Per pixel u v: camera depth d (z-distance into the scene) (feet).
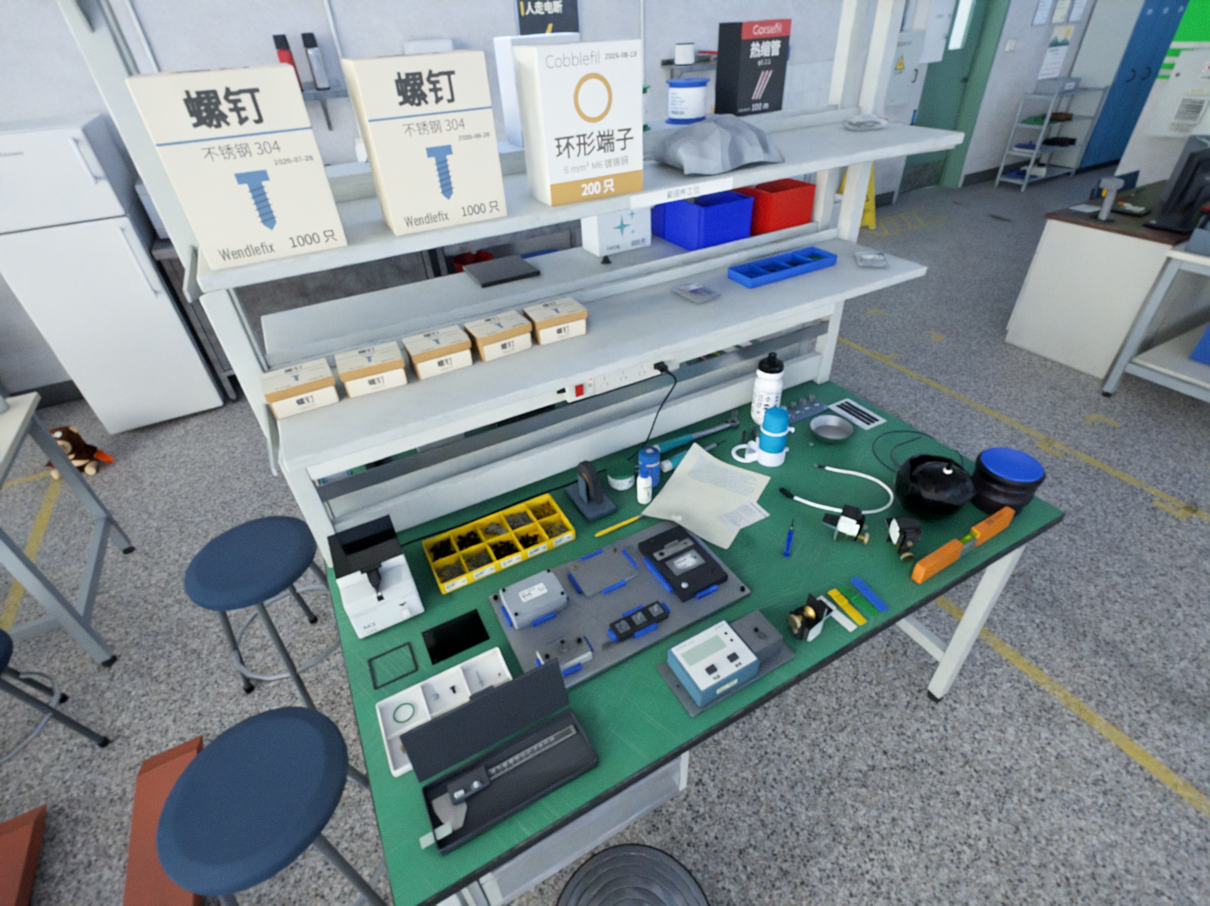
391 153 2.441
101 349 9.594
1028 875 4.665
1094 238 9.918
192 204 2.209
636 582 3.929
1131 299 9.737
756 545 4.201
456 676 3.460
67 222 8.632
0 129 8.296
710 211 4.712
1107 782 5.182
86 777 5.632
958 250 16.089
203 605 5.062
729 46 4.771
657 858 4.239
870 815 5.059
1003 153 21.506
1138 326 9.313
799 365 5.681
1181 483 8.221
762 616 3.516
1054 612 6.618
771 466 4.912
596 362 3.502
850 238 5.084
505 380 3.378
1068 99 21.277
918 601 3.757
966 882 4.647
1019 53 19.332
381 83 2.304
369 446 3.001
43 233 8.561
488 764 3.042
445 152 2.535
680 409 5.189
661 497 4.656
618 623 3.619
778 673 3.390
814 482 4.723
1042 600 6.756
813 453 5.027
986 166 21.414
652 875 4.157
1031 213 18.444
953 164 20.968
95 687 6.415
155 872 4.718
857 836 4.937
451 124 2.492
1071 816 4.983
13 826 5.070
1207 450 8.770
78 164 8.374
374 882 4.257
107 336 9.546
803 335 5.456
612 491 4.749
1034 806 5.057
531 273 4.683
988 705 5.791
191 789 3.750
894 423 5.326
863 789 5.228
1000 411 9.833
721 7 13.854
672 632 3.604
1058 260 10.491
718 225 4.818
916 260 15.627
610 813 3.492
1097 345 10.379
